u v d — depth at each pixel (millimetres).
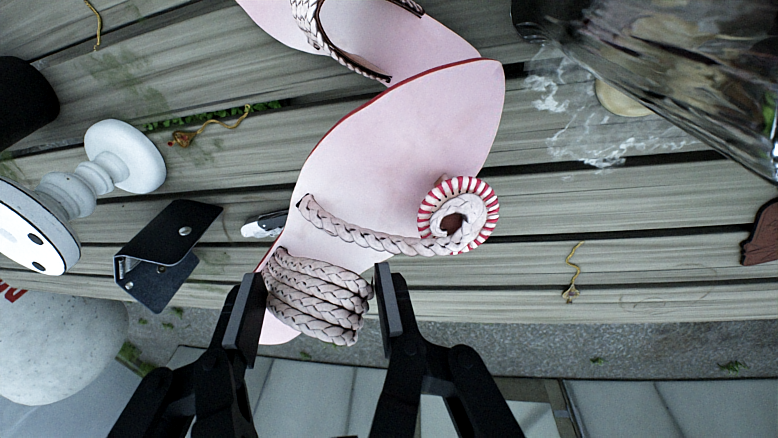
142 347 3300
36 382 1392
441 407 2060
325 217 146
